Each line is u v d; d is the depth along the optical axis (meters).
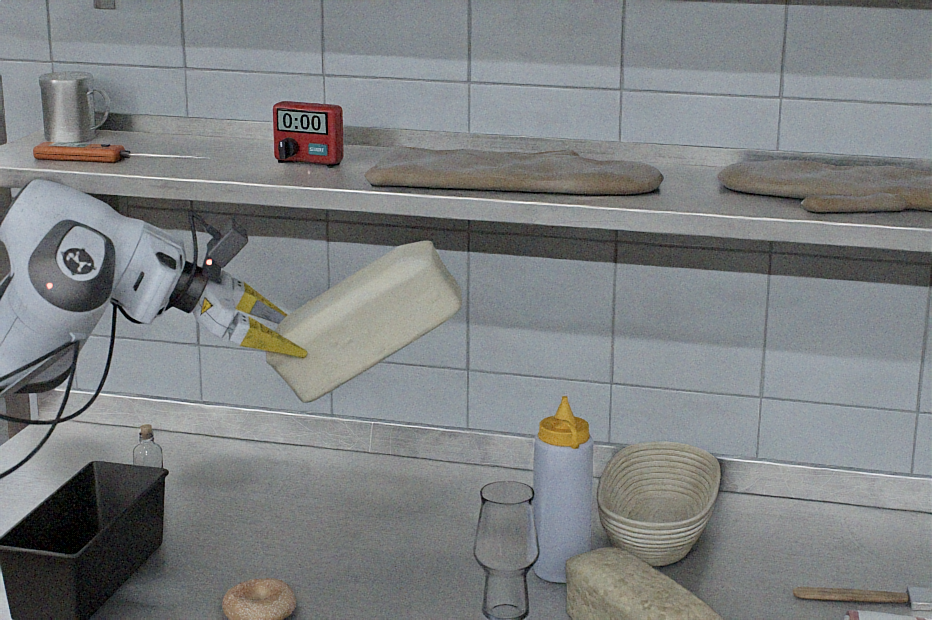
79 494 1.981
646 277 2.124
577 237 2.132
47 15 2.230
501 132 2.114
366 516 2.094
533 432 2.233
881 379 2.085
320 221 2.219
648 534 1.913
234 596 1.834
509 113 2.103
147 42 2.203
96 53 2.227
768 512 2.110
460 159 1.970
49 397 2.401
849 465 2.131
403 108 2.138
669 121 2.053
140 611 1.851
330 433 2.298
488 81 2.097
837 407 2.111
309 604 1.868
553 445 1.868
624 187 1.882
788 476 2.142
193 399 2.357
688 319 2.126
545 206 1.867
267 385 2.318
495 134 2.111
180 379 2.352
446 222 2.172
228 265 2.275
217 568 1.953
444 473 2.226
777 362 2.113
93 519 2.017
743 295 2.098
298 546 2.010
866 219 1.799
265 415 2.316
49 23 2.234
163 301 1.632
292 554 1.989
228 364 2.324
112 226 1.657
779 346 2.106
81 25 2.220
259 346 1.679
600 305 2.152
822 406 2.116
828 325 2.081
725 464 2.159
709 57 2.015
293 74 2.165
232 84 2.190
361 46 2.127
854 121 1.994
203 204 2.256
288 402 2.318
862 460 2.125
